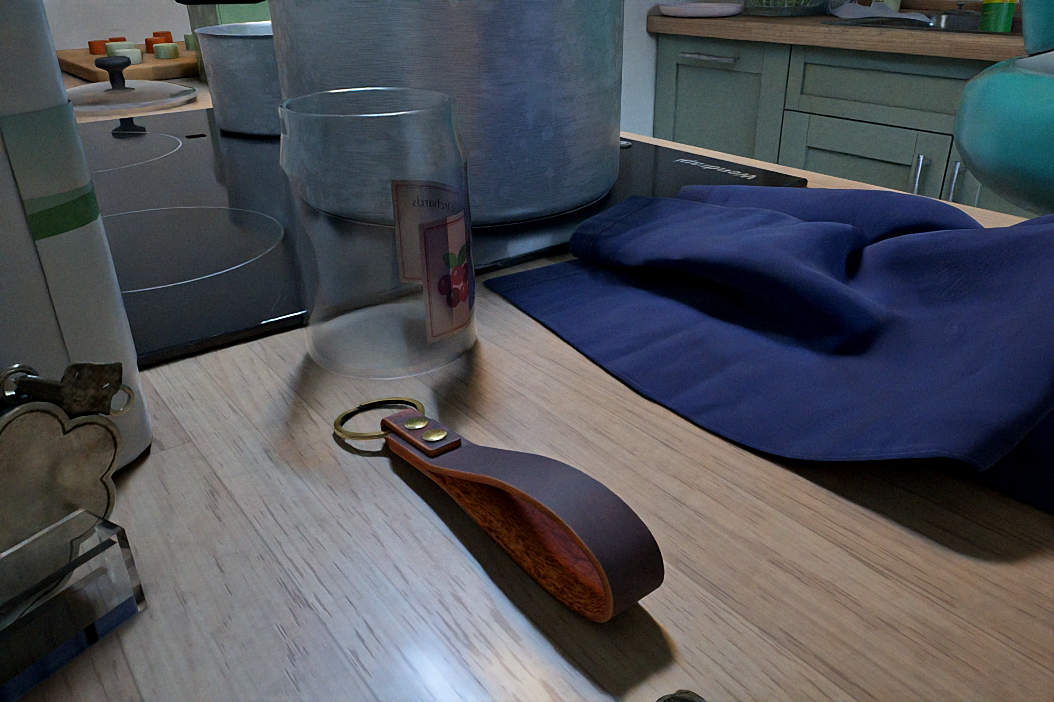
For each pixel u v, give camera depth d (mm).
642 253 390
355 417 293
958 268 325
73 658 193
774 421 281
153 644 197
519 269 427
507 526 228
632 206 450
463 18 417
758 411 287
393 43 423
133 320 359
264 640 198
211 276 407
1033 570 216
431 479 257
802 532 231
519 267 429
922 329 324
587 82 466
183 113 836
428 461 247
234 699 182
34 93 214
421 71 427
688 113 2112
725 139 2040
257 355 339
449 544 229
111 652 195
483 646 195
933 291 331
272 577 218
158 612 207
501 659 191
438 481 244
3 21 204
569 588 208
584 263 427
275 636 199
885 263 351
